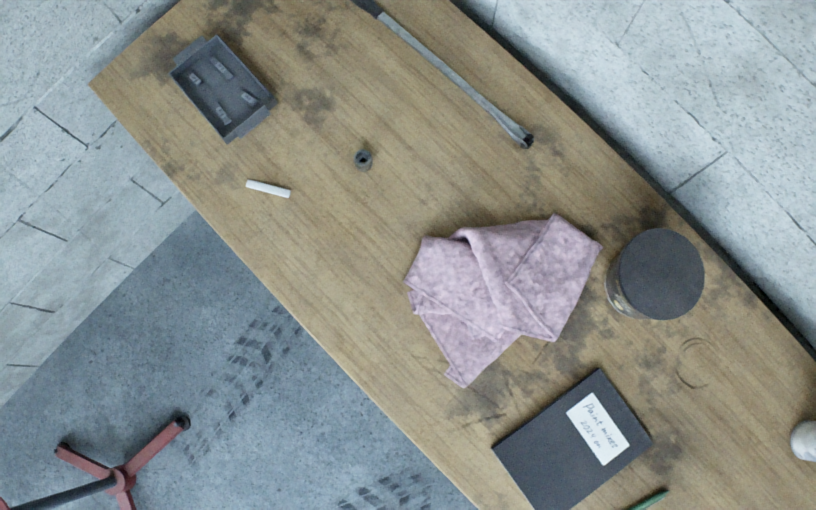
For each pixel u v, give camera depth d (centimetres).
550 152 100.6
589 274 97.4
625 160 110.6
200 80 102.2
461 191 99.7
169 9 112.8
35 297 151.7
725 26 67.3
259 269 98.0
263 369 180.7
